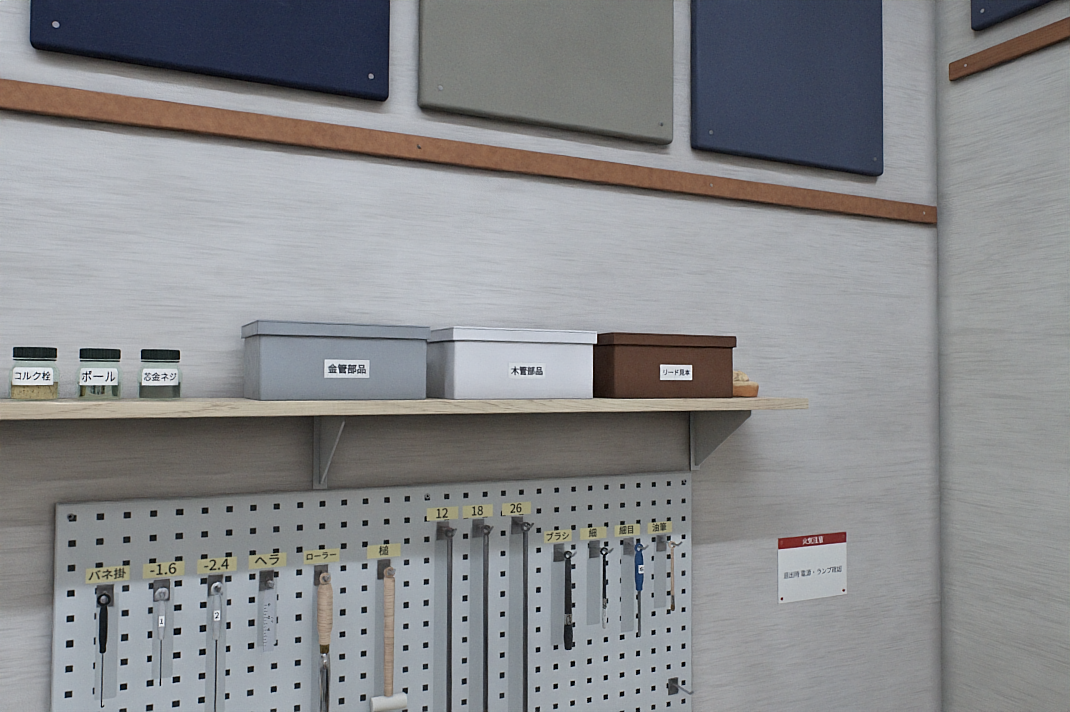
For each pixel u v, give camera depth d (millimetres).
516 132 1620
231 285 1386
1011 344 1936
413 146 1510
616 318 1706
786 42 1884
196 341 1360
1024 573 1896
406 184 1521
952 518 2068
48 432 1266
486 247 1586
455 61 1537
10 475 1244
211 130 1362
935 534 2092
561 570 1609
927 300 2102
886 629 2011
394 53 1518
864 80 1986
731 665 1808
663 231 1762
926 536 2078
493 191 1595
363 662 1439
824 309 1952
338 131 1452
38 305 1265
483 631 1490
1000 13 1945
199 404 1156
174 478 1340
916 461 2070
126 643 1283
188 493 1349
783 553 1877
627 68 1698
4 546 1238
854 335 1991
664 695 1703
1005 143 1959
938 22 2133
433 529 1500
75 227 1289
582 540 1631
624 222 1721
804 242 1931
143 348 1326
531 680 1576
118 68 1321
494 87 1569
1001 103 1970
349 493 1437
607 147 1708
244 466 1387
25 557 1249
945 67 2112
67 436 1277
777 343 1888
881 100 2009
